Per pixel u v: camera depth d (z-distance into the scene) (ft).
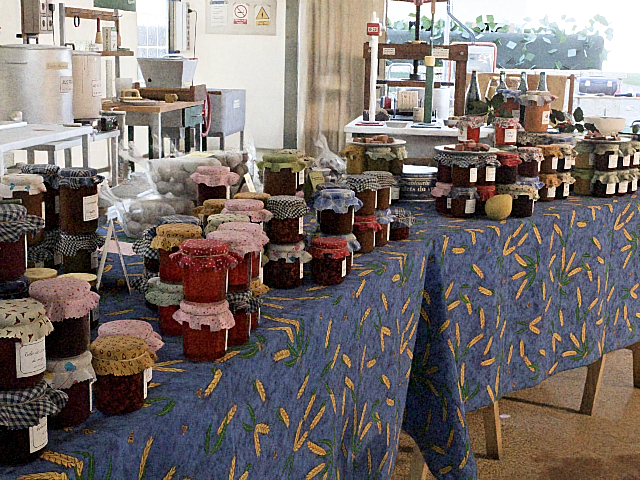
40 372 3.449
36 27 17.608
